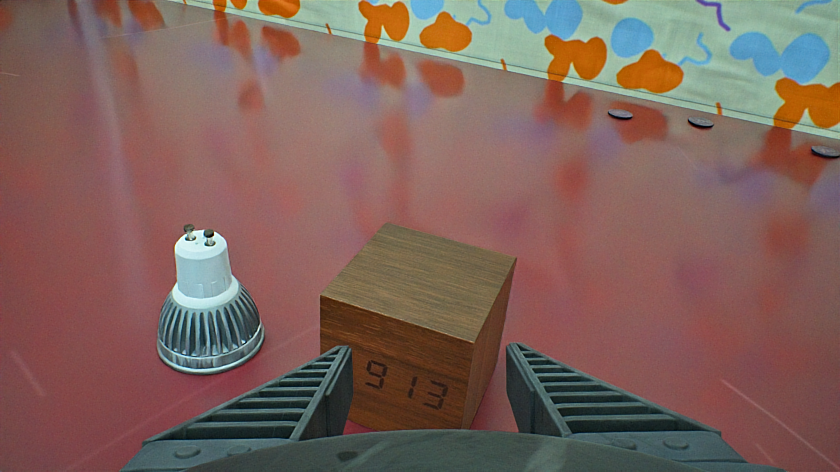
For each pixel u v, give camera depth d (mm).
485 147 540
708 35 632
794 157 575
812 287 394
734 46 627
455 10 729
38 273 346
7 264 351
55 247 368
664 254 414
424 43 763
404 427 264
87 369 289
